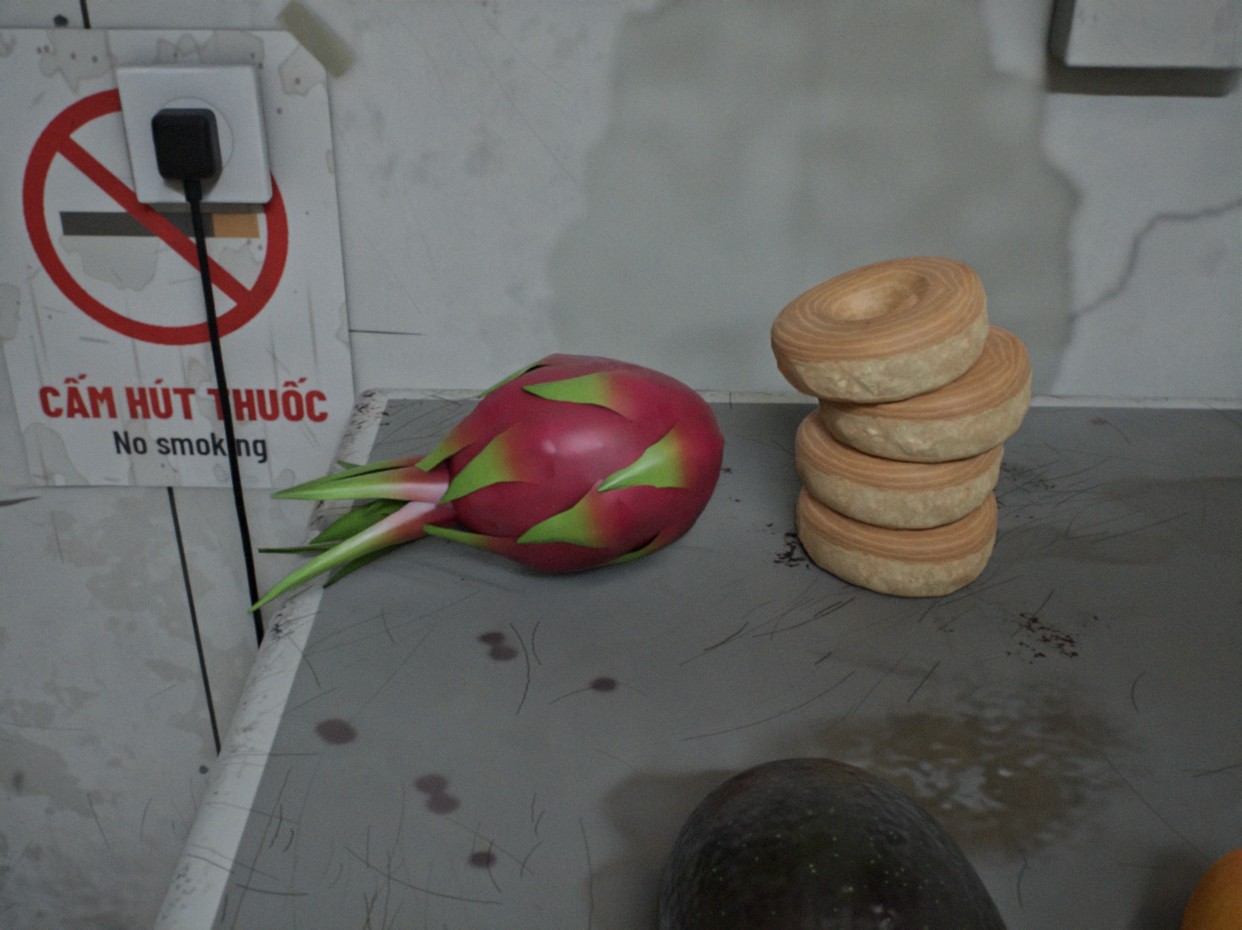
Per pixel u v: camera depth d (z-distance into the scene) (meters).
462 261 0.877
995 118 0.825
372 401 0.796
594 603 0.623
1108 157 0.837
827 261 0.873
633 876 0.480
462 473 0.592
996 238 0.864
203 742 1.088
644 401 0.585
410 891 0.474
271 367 0.914
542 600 0.625
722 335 0.901
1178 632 0.606
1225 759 0.534
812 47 0.805
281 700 0.562
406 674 0.578
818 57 0.808
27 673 1.054
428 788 0.518
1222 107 0.820
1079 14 0.756
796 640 0.600
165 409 0.931
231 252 0.872
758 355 0.908
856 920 0.345
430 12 0.798
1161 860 0.488
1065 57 0.771
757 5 0.793
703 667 0.583
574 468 0.575
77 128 0.832
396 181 0.851
